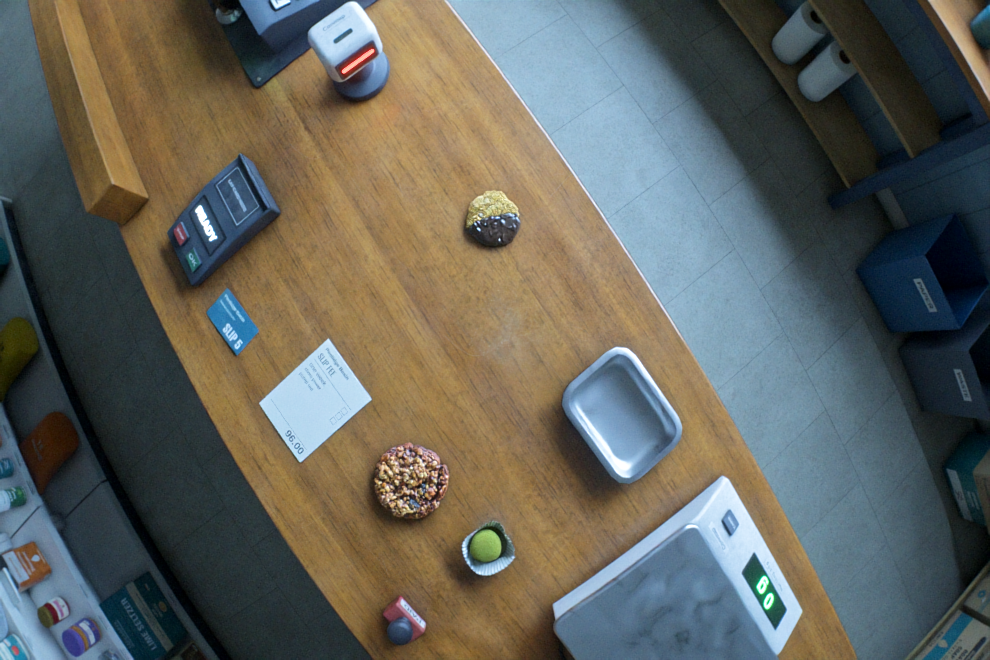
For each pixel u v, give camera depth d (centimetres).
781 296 176.3
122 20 86.0
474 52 85.4
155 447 173.5
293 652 170.7
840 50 140.3
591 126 178.4
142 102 85.1
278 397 82.9
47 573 123.4
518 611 81.8
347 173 84.5
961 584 171.4
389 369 83.3
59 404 160.0
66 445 150.0
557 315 83.7
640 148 178.1
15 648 90.0
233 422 82.9
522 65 179.2
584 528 82.4
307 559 82.0
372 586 81.9
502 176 84.5
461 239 84.1
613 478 82.7
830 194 177.8
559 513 82.5
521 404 83.2
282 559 172.2
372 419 83.0
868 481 173.6
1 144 178.5
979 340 151.9
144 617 141.5
